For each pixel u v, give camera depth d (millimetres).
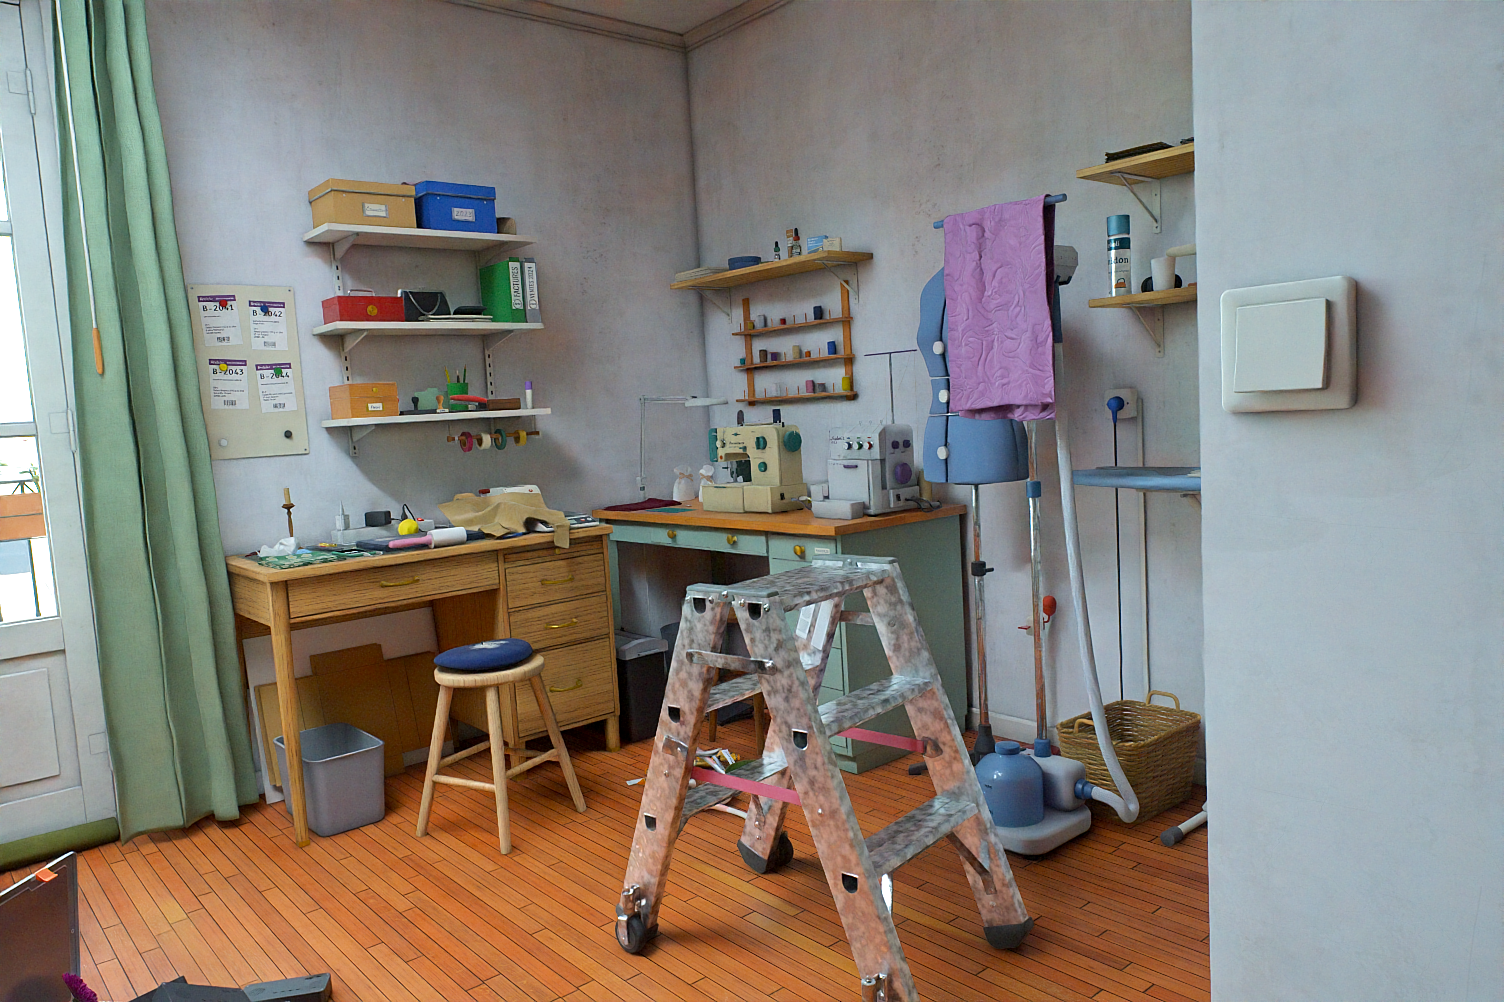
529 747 3571
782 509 3453
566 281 3918
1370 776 675
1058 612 3188
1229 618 734
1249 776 735
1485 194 595
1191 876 2355
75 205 2738
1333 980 707
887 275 3560
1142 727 3016
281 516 3291
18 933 1800
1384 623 659
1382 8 624
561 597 3310
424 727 3462
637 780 3159
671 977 2065
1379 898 679
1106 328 2967
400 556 2949
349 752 3183
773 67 3869
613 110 4025
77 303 2768
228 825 3018
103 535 2810
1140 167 2639
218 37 3130
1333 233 657
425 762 3477
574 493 3971
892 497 3202
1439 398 623
